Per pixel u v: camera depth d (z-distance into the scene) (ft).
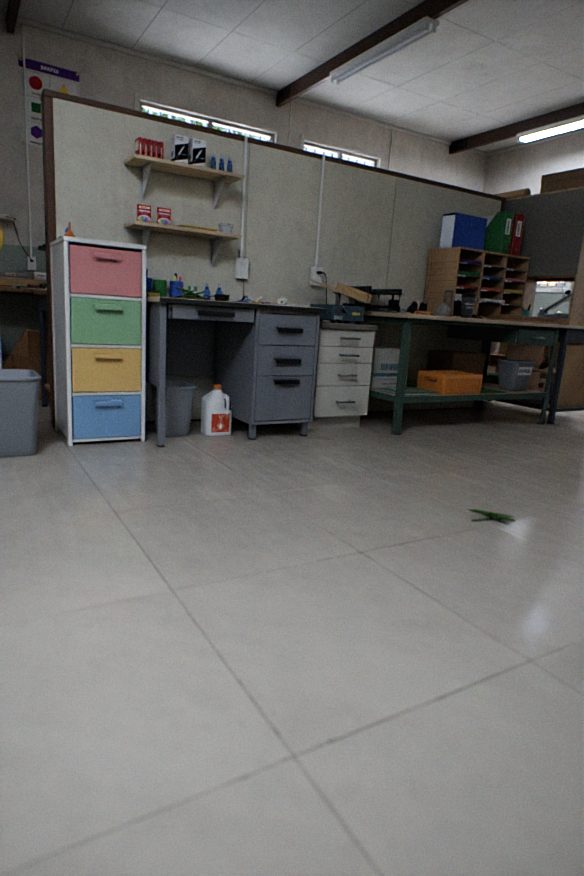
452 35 14.945
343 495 7.341
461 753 3.065
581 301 13.351
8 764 2.807
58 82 16.234
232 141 10.623
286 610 4.421
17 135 16.018
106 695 3.342
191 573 4.935
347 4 13.775
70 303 8.554
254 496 7.081
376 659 3.860
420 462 9.301
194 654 3.789
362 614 4.433
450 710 3.399
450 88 18.336
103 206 9.740
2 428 7.971
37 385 8.084
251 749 3.000
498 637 4.228
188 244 10.630
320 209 11.834
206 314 9.027
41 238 16.890
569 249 13.154
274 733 3.125
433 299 13.419
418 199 13.114
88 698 3.307
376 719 3.283
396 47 14.615
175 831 2.506
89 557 5.119
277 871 2.355
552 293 22.682
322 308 10.091
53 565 4.922
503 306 14.579
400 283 13.388
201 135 10.312
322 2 13.756
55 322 9.416
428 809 2.700
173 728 3.115
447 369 13.643
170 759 2.901
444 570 5.311
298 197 11.562
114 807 2.605
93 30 15.919
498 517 6.770
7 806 2.576
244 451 9.297
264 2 13.919
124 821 2.538
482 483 8.300
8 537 5.433
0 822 2.496
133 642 3.880
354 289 10.871
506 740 3.182
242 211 10.983
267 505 6.783
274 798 2.707
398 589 4.881
